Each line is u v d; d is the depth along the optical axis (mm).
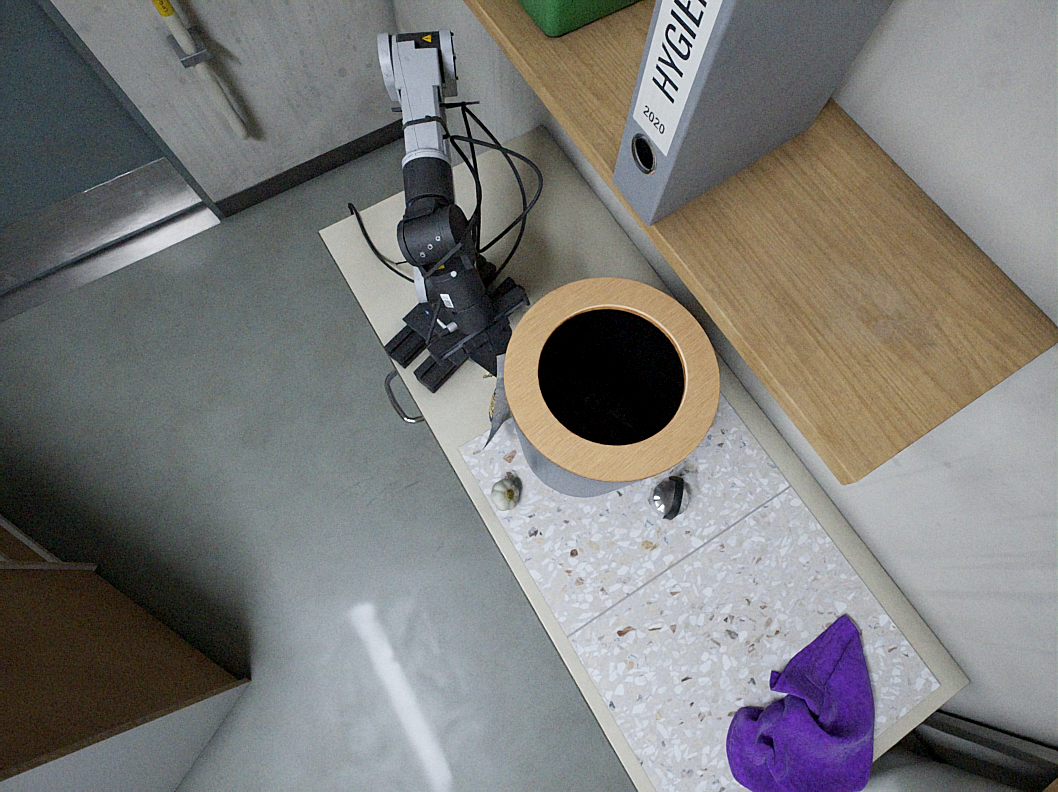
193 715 1232
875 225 501
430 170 639
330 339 1776
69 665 1088
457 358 919
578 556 865
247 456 1652
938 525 717
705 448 923
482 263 988
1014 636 697
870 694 780
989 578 685
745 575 860
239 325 1786
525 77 570
